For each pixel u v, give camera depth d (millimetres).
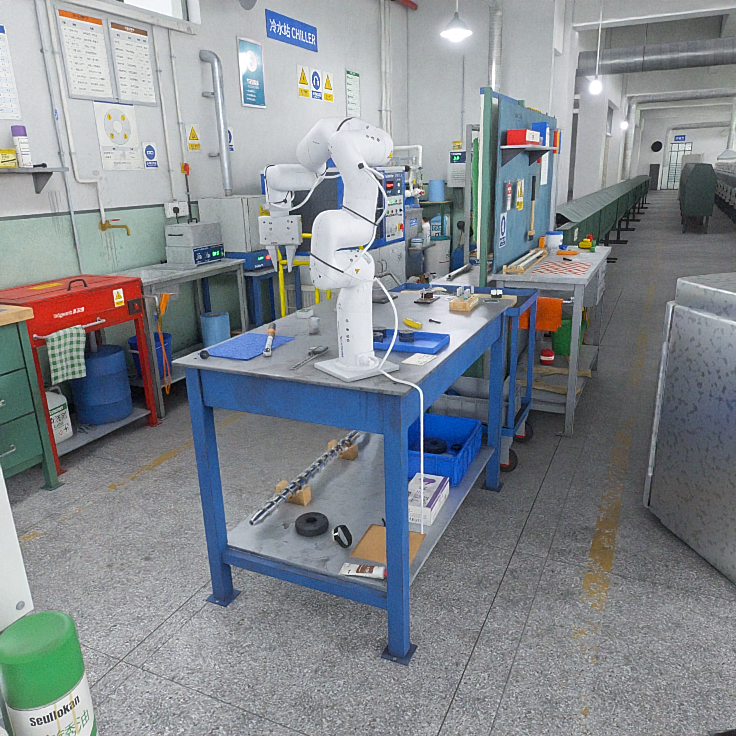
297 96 5390
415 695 1699
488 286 3359
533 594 2086
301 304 4859
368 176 1485
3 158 2955
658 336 5131
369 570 1862
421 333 2006
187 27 4072
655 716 1614
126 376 3445
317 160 1647
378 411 1621
